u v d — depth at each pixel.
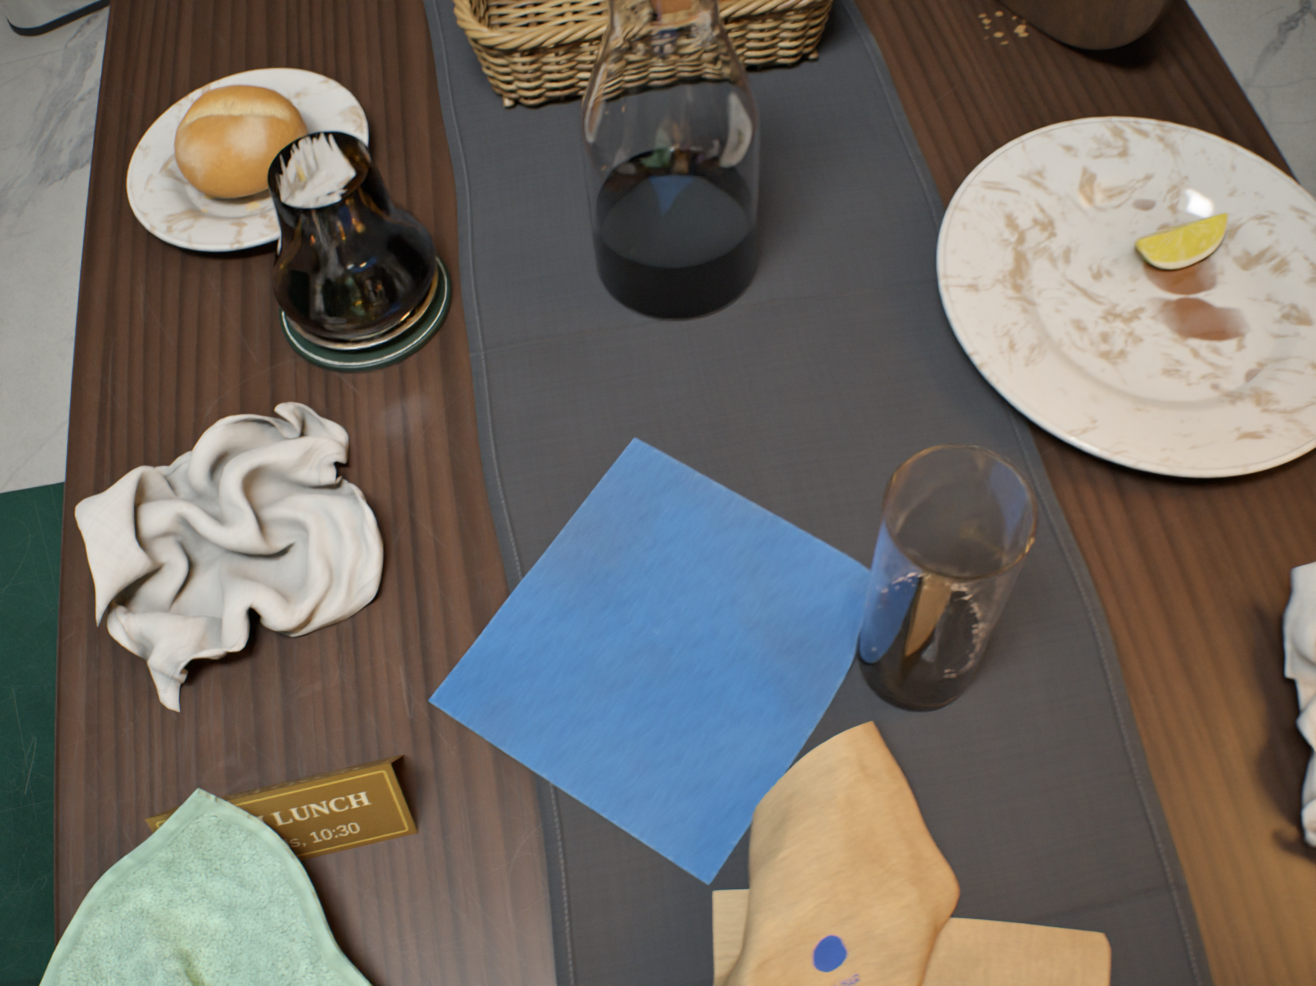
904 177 0.836
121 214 0.863
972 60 0.892
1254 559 0.690
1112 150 0.817
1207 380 0.741
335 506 0.711
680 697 0.669
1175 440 0.707
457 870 0.632
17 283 1.835
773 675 0.672
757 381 0.764
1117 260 0.788
